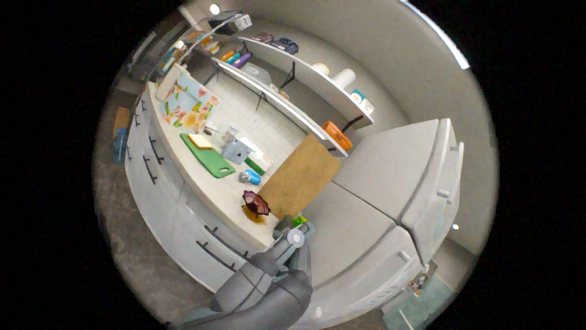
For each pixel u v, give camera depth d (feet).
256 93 2.598
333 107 2.687
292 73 2.381
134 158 0.762
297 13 1.378
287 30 2.199
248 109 2.621
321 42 2.345
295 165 1.404
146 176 0.860
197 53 1.791
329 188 2.420
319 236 1.489
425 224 0.541
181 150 0.876
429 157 0.682
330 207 1.851
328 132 2.073
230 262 1.017
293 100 2.663
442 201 0.533
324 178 1.433
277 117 2.679
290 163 1.393
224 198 0.997
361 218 1.121
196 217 0.939
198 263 1.067
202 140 1.318
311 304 0.619
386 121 2.780
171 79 0.747
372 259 0.643
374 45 1.450
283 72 2.531
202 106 1.146
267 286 0.183
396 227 0.674
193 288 0.997
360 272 0.626
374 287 0.623
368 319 1.787
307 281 0.228
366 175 1.604
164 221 0.964
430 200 0.510
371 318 1.835
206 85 2.412
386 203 0.949
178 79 0.679
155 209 0.936
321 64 1.932
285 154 2.800
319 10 1.020
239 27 1.284
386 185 1.106
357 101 2.123
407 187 0.807
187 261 1.072
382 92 2.645
